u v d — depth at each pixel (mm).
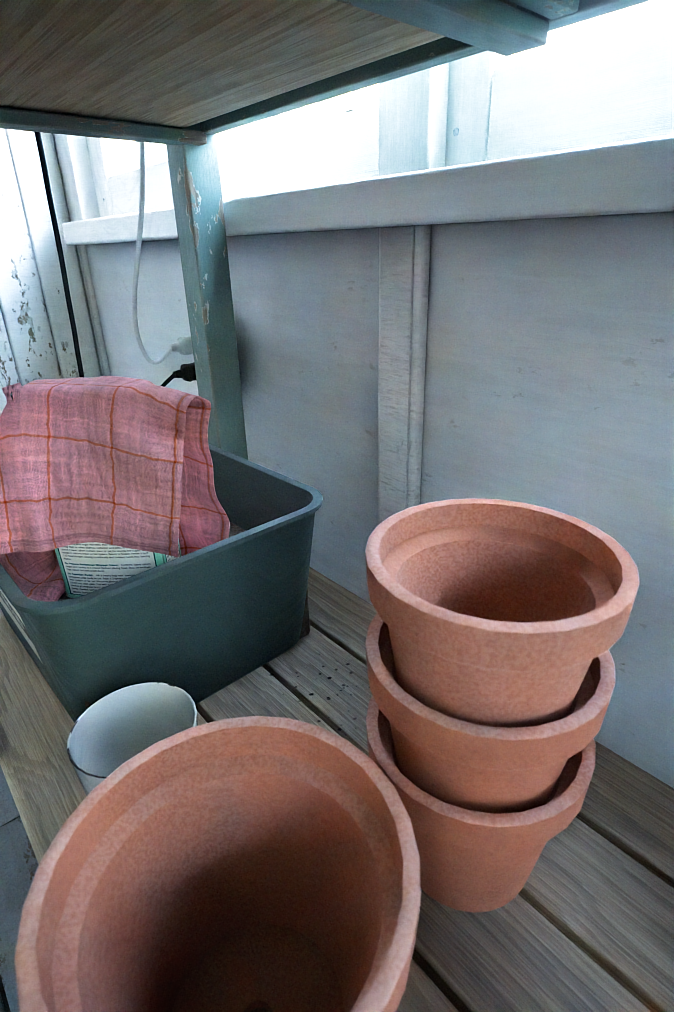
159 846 268
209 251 681
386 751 316
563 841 355
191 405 417
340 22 335
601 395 467
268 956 295
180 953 283
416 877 210
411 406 617
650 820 367
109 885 242
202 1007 275
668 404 430
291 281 727
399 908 217
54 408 387
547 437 517
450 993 289
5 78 425
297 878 296
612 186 360
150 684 366
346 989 272
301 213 586
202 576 415
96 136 572
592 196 371
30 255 1166
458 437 596
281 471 885
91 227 1013
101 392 384
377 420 683
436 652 227
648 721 524
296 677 497
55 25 329
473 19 297
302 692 480
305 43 368
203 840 284
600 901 322
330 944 290
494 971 292
